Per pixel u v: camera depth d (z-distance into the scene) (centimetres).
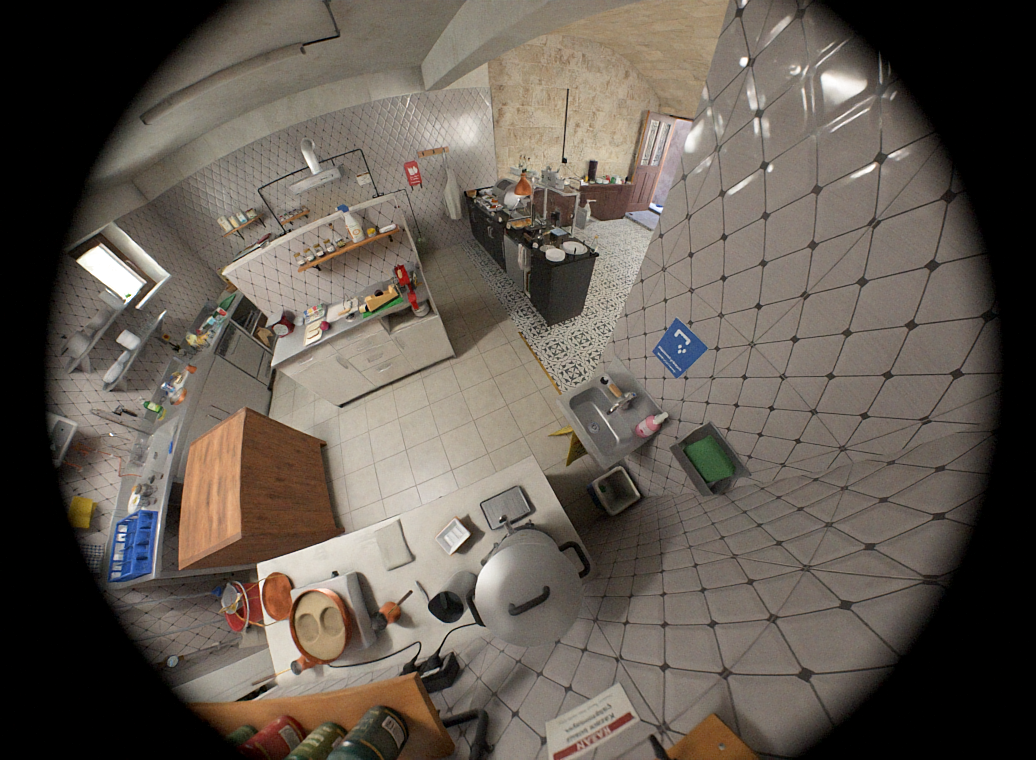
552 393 206.5
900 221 12.2
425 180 262.2
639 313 81.4
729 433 61.0
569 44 169.6
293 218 202.1
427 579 64.4
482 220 287.2
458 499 81.5
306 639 40.3
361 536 71.0
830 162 17.3
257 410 171.6
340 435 182.0
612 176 357.6
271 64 50.7
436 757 13.7
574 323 254.1
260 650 65.0
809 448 37.3
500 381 213.9
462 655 45.6
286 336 136.5
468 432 187.0
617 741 12.1
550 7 37.2
